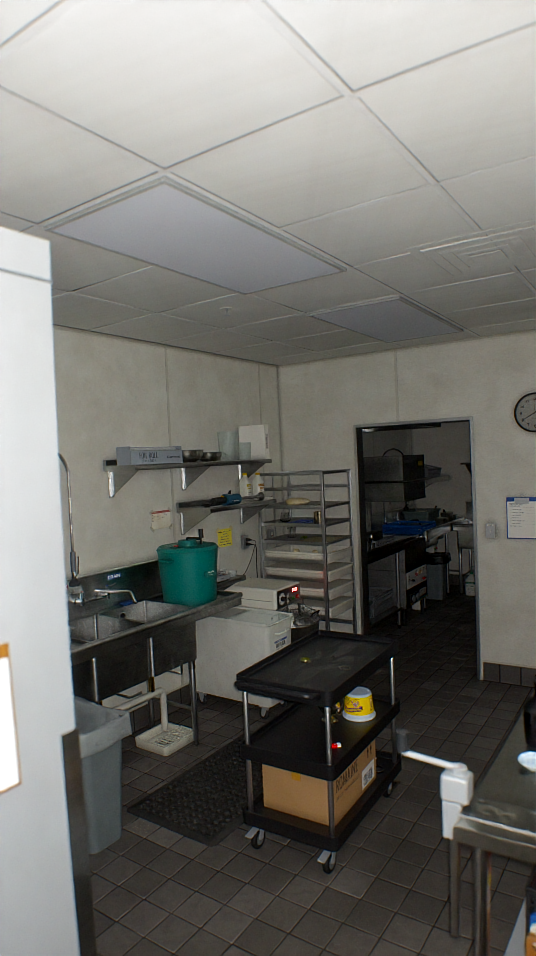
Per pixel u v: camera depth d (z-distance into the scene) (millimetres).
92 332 3989
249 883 2599
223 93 1449
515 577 4683
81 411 3905
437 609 7153
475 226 2396
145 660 3555
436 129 1653
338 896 2489
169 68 1341
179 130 1608
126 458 3937
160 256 2560
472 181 1990
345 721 3077
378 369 5249
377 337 4560
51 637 1416
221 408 5105
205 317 3762
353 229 2394
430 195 2094
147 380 4400
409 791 3279
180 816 3136
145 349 4390
